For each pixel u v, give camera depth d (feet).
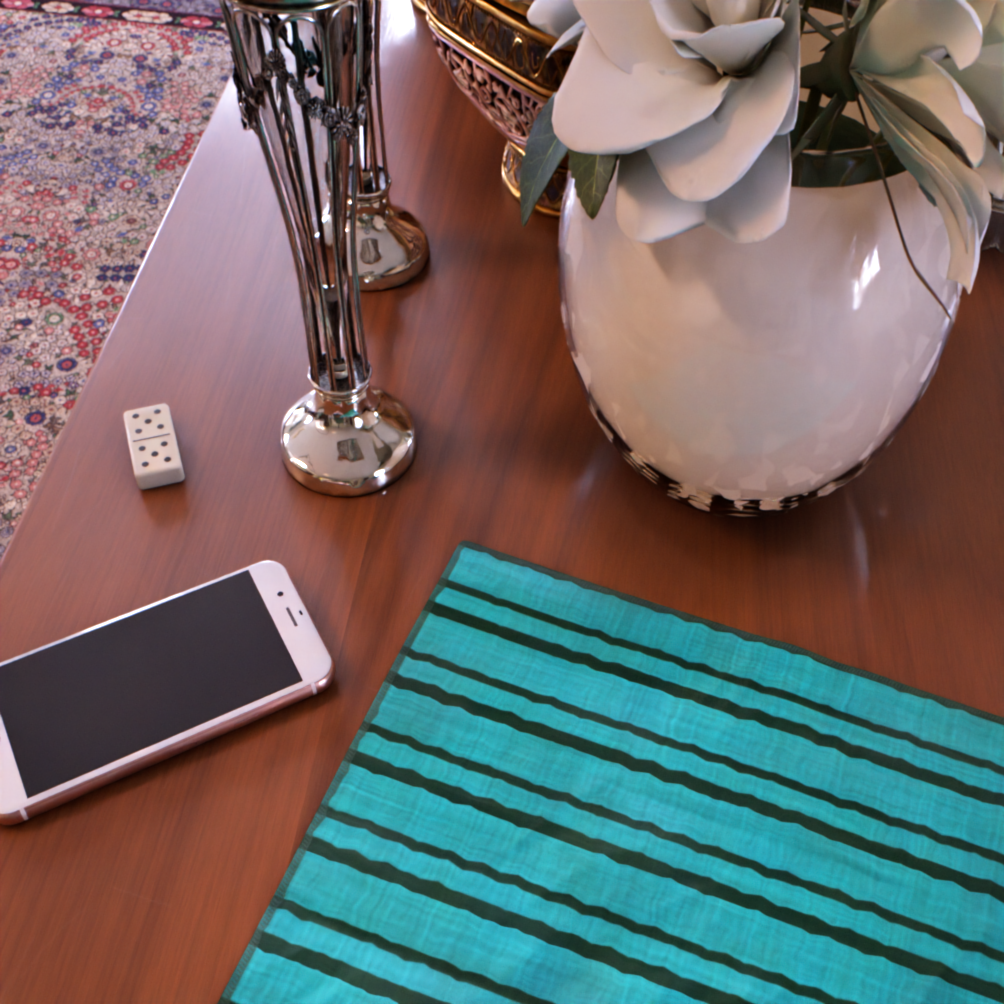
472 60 2.025
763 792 1.534
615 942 1.407
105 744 1.497
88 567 1.695
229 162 2.280
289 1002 1.345
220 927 1.397
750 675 1.641
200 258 2.108
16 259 4.705
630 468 1.865
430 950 1.389
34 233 4.804
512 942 1.400
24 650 1.608
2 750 1.486
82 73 5.495
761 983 1.387
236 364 1.955
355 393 1.744
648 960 1.396
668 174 1.287
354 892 1.426
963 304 2.146
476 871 1.450
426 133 2.372
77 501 1.766
